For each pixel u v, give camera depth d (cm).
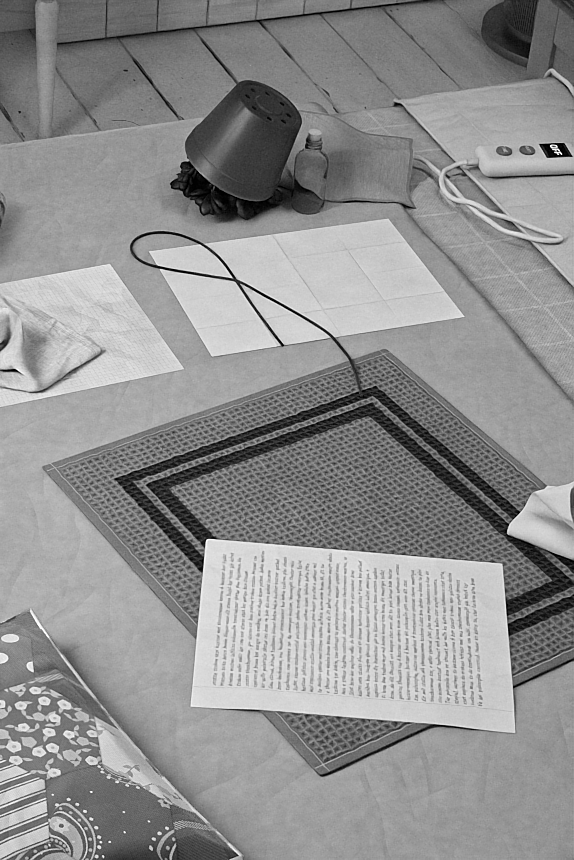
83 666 174.5
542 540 191.0
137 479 194.9
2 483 193.1
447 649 179.7
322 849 160.5
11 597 180.6
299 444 201.5
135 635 178.1
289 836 161.3
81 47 394.0
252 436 201.9
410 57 403.0
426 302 224.3
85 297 219.3
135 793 154.0
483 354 217.3
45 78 353.3
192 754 167.5
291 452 200.4
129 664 175.2
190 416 203.6
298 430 203.3
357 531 191.6
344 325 219.3
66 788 152.4
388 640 179.9
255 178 230.2
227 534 189.6
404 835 162.4
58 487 193.4
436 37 411.1
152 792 154.8
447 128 257.5
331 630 180.3
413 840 162.1
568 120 261.4
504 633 182.0
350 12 416.7
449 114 260.3
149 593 182.6
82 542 187.4
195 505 192.6
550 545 190.8
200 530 189.7
